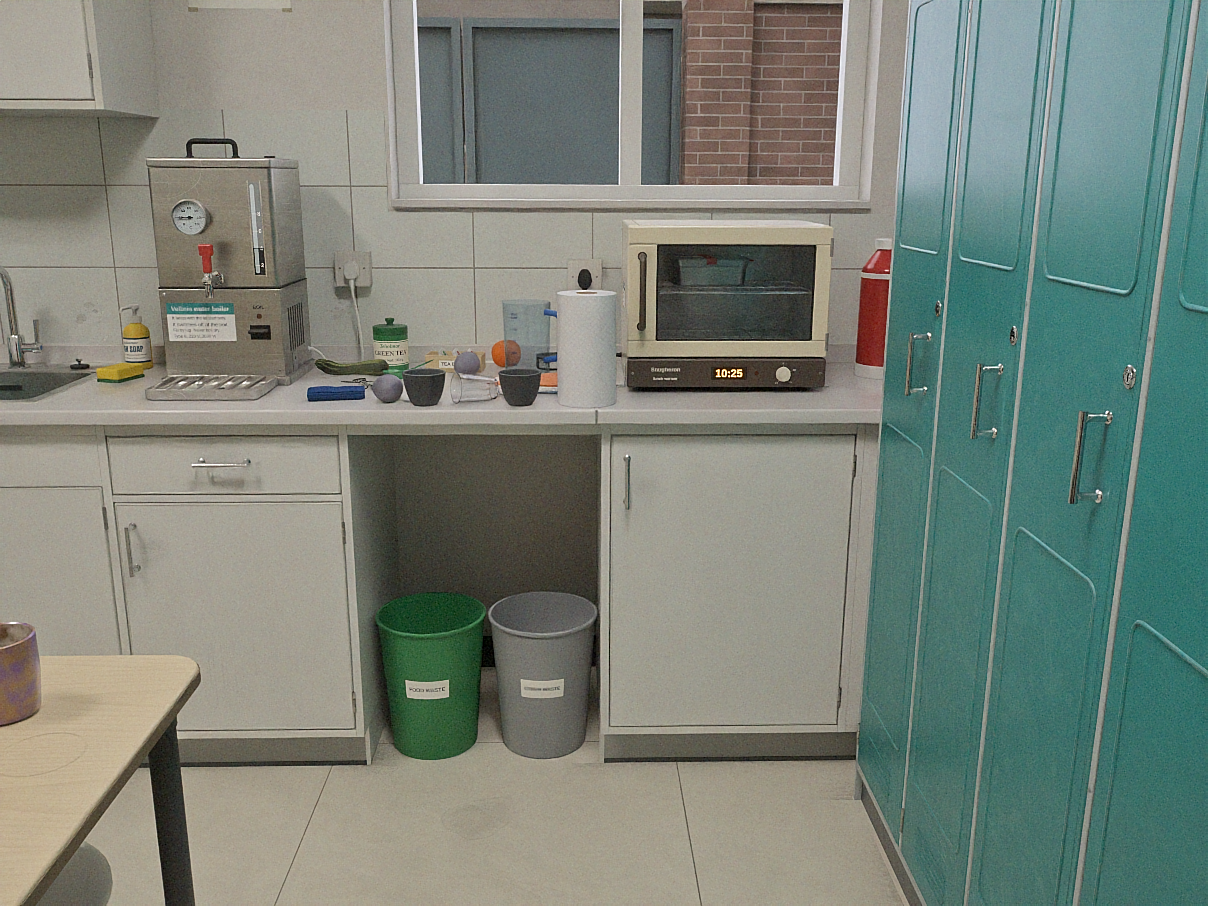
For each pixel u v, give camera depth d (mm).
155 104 2546
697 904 1994
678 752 2477
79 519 2246
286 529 2264
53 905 1309
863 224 2685
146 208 2629
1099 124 1232
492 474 2806
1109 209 1210
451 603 2615
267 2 2524
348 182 2626
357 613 2316
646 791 2361
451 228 2661
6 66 2242
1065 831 1321
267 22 2536
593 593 2897
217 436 2211
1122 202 1181
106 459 2215
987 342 1569
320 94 2580
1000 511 1523
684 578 2316
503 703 2499
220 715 2368
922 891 1871
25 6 2214
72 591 2286
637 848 2160
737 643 2358
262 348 2406
